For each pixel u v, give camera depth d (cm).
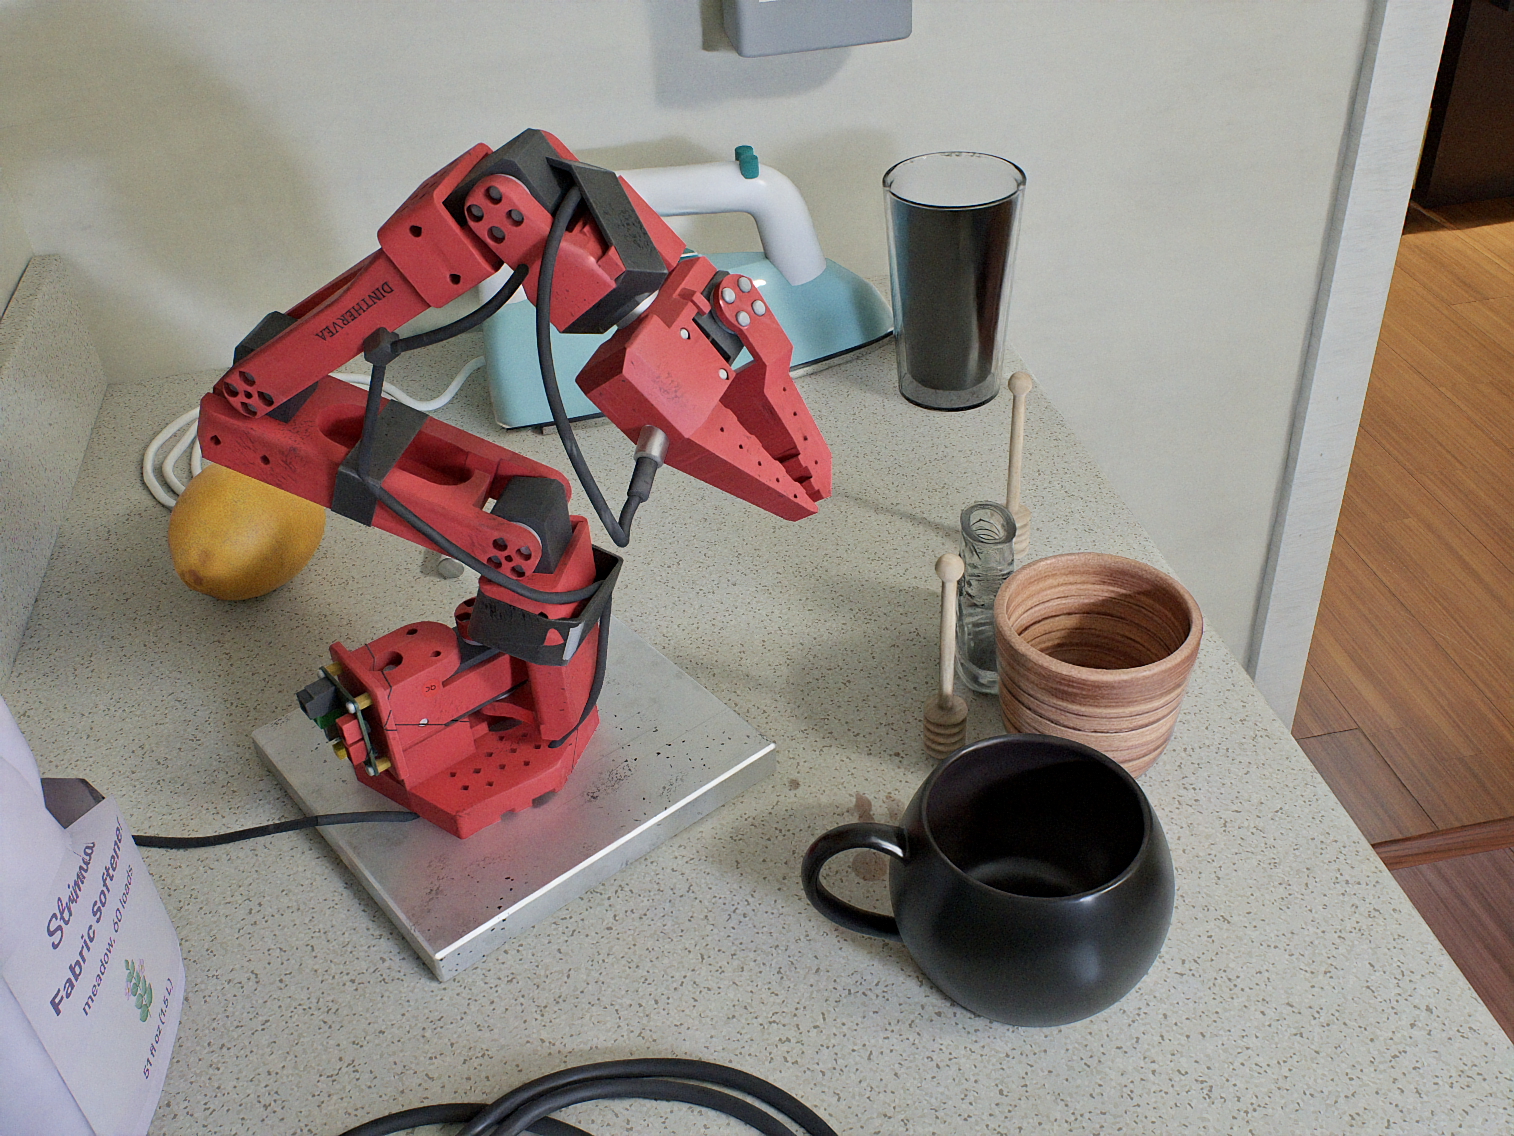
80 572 83.7
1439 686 201.4
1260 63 105.8
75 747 71.8
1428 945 57.8
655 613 77.6
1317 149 110.8
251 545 76.3
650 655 72.1
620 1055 55.9
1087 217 110.4
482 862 61.8
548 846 62.3
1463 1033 54.6
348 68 93.8
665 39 96.6
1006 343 98.9
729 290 52.7
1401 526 231.1
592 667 65.0
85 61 90.6
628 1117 53.8
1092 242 111.8
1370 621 213.2
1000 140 105.4
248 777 69.4
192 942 61.6
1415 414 257.0
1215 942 58.5
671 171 89.7
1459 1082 53.0
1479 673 203.0
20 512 81.4
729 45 97.7
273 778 69.2
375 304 52.1
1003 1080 54.1
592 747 67.1
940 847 60.2
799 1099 54.0
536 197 49.4
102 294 99.3
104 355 101.9
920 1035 55.9
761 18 90.6
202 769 70.0
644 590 79.3
